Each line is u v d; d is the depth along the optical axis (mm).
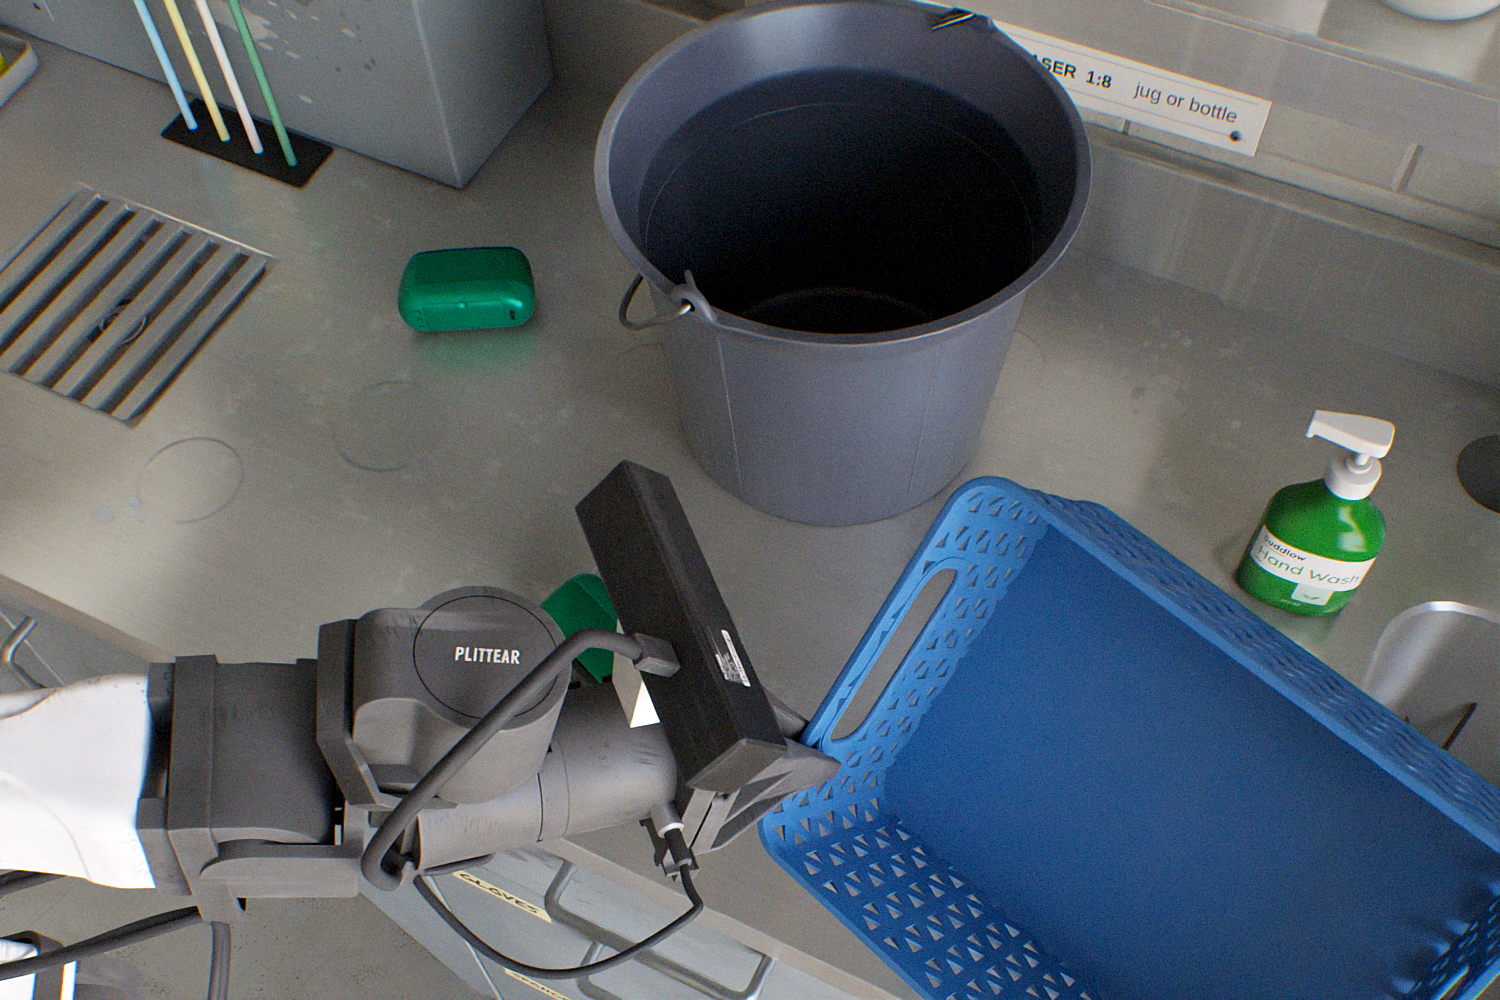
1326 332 1117
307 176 1223
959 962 653
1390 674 1072
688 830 575
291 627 1015
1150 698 660
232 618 1019
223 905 519
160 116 1267
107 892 904
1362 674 975
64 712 493
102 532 1057
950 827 723
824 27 973
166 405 1112
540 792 536
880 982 883
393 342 1137
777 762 578
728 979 1076
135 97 1279
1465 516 1034
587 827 558
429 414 1102
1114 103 1058
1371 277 1060
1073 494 1051
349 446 1089
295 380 1121
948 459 1016
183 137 1247
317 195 1216
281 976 875
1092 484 1055
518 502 1061
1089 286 1146
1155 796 664
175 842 484
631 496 511
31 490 1077
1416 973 613
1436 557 1018
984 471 1063
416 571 1034
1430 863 605
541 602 1019
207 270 1179
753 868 921
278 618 1018
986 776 709
